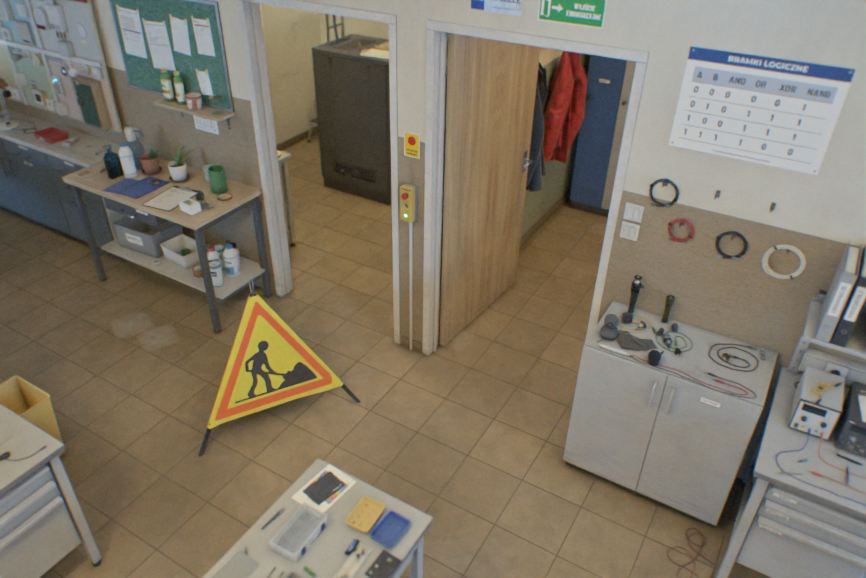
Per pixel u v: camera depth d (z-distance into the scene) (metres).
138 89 4.761
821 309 2.882
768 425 2.887
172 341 4.584
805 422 2.818
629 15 2.829
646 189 3.150
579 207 6.204
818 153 2.698
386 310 4.896
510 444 3.834
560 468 3.692
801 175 2.774
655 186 3.120
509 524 3.391
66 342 4.567
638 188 3.168
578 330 4.714
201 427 3.927
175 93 4.555
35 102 5.434
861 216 2.730
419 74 3.498
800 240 2.897
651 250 3.283
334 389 4.201
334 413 4.029
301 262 5.431
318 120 6.219
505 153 4.333
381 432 3.904
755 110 2.744
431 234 3.972
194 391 4.178
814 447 2.785
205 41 4.176
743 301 3.161
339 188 6.501
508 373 4.336
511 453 3.779
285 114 7.212
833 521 2.649
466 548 3.276
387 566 2.360
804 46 2.557
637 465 3.386
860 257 2.645
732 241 3.053
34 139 5.269
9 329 4.681
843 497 2.574
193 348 4.524
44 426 3.565
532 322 4.787
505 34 3.139
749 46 2.652
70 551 3.247
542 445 3.829
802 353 3.096
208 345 4.551
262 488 3.566
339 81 5.875
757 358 3.144
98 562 3.188
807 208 2.822
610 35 2.907
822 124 2.643
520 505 3.487
